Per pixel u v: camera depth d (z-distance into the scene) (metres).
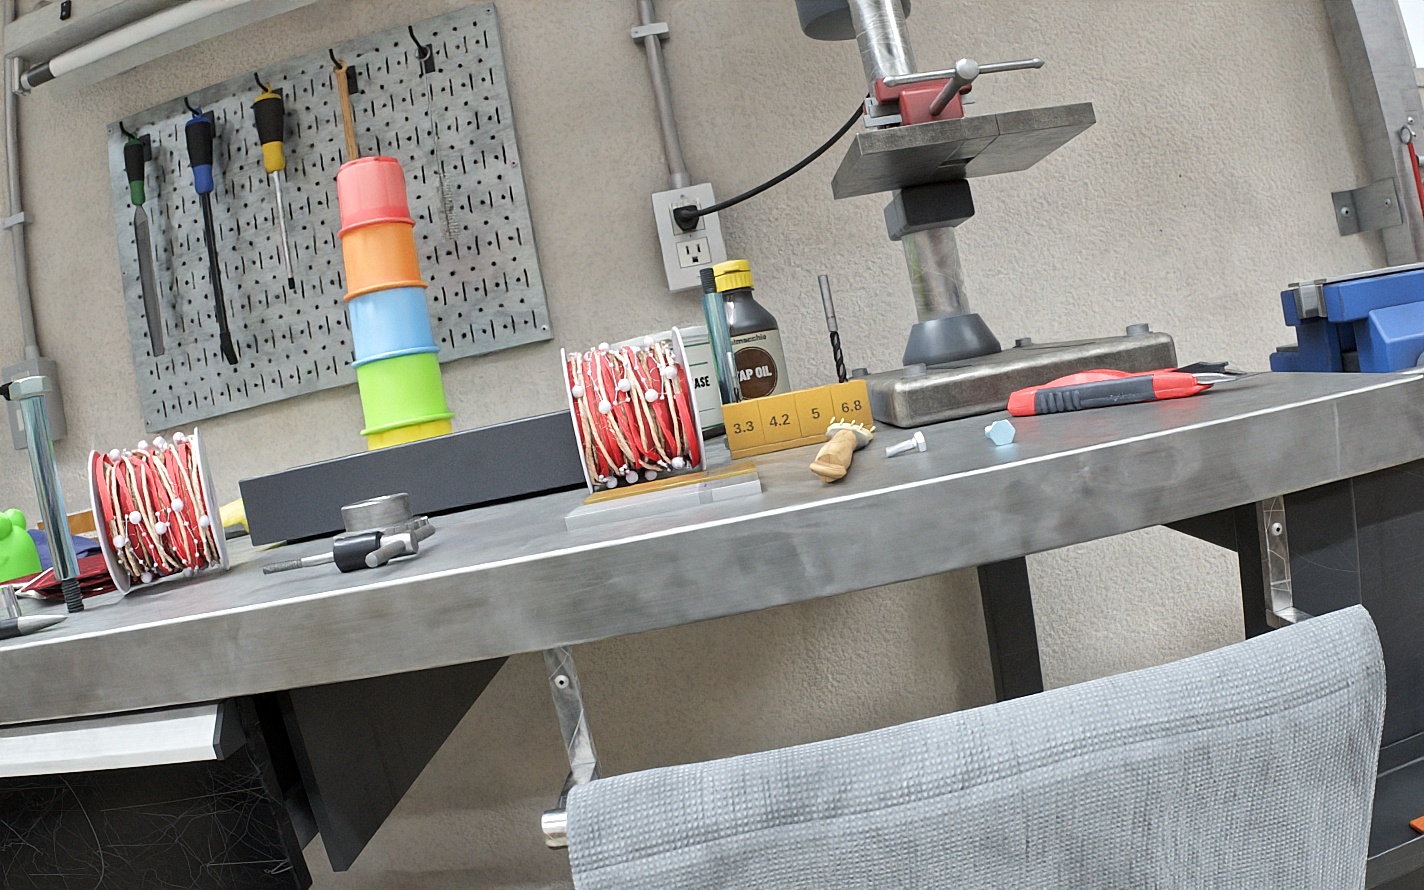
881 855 0.340
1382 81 1.048
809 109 1.157
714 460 0.695
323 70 1.124
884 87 0.687
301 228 1.140
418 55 1.125
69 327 1.163
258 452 1.181
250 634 0.400
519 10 1.141
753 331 0.811
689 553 0.399
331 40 1.139
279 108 1.093
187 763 0.425
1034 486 0.399
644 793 0.352
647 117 1.155
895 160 0.685
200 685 0.402
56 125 1.139
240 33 1.135
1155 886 0.346
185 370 1.152
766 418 0.665
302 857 0.442
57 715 0.402
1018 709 0.356
